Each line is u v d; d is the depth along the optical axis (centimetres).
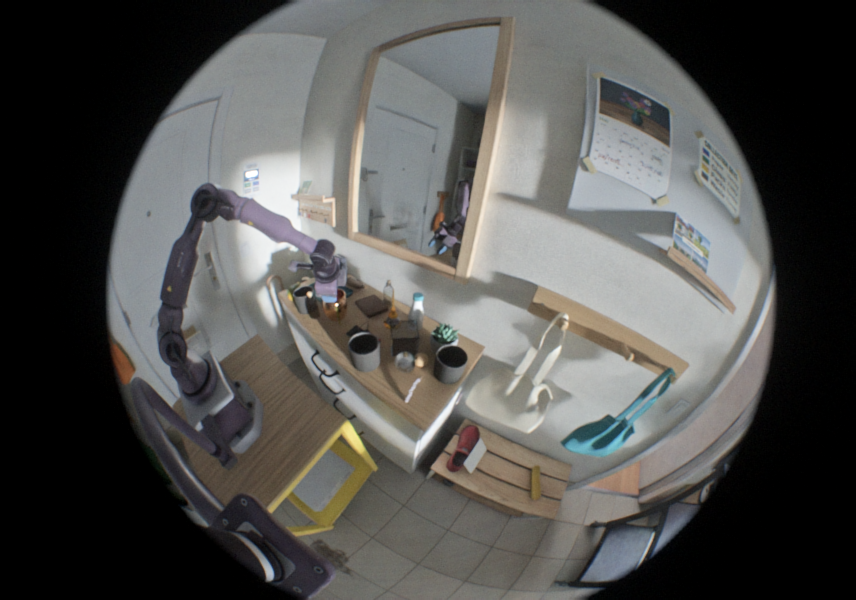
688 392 27.5
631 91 13.3
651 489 42.0
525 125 34.9
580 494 73.5
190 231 15.6
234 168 54.8
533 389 56.1
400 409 44.1
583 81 20.0
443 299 70.9
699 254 19.1
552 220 42.5
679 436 51.5
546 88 26.5
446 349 55.4
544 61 21.4
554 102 27.8
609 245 36.7
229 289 80.5
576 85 21.9
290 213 102.0
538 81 26.2
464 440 75.4
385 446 78.2
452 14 17.7
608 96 18.4
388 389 48.3
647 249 30.1
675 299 28.7
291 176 89.9
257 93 35.8
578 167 32.7
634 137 20.6
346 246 90.3
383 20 23.7
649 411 39.3
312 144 76.8
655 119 13.7
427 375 54.2
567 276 45.7
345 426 45.6
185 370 15.9
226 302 80.4
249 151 57.2
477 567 37.4
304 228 110.5
